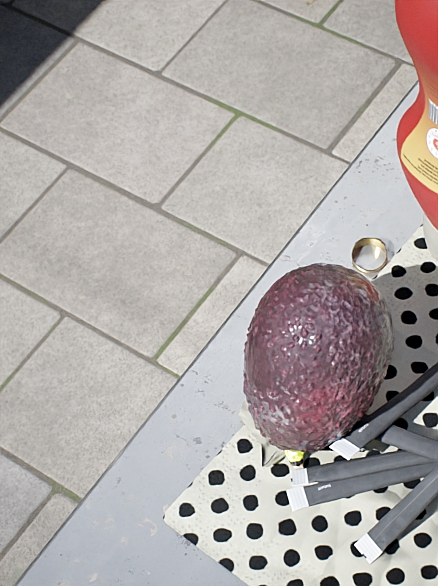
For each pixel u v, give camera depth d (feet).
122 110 6.393
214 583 2.008
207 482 2.101
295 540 2.030
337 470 2.051
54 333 5.710
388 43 6.453
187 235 5.928
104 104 6.428
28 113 6.447
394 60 6.391
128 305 5.752
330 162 6.075
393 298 2.255
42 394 5.545
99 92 6.475
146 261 5.873
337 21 6.573
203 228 5.944
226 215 5.969
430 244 2.264
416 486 1.989
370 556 1.996
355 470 2.045
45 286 5.856
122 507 2.095
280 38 6.548
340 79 6.356
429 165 2.100
